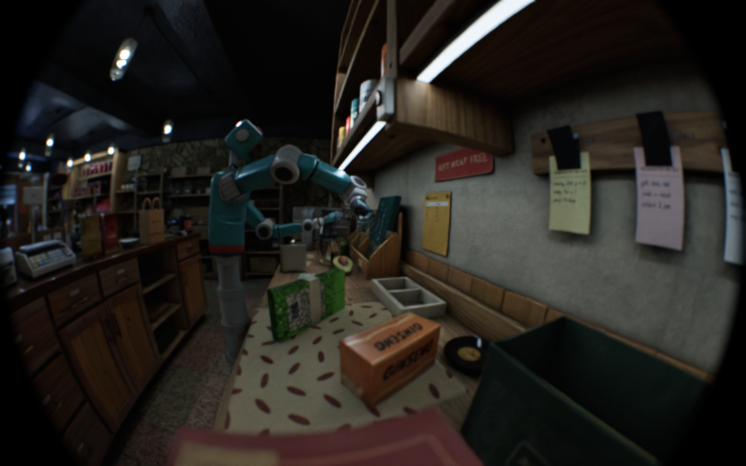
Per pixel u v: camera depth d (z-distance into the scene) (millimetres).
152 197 2825
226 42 1173
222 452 51
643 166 110
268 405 199
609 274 172
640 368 72
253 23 1175
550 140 225
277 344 333
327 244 869
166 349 1074
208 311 2004
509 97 283
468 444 151
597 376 120
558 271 253
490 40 167
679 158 58
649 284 112
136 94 1479
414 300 555
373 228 881
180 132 2805
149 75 1280
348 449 69
